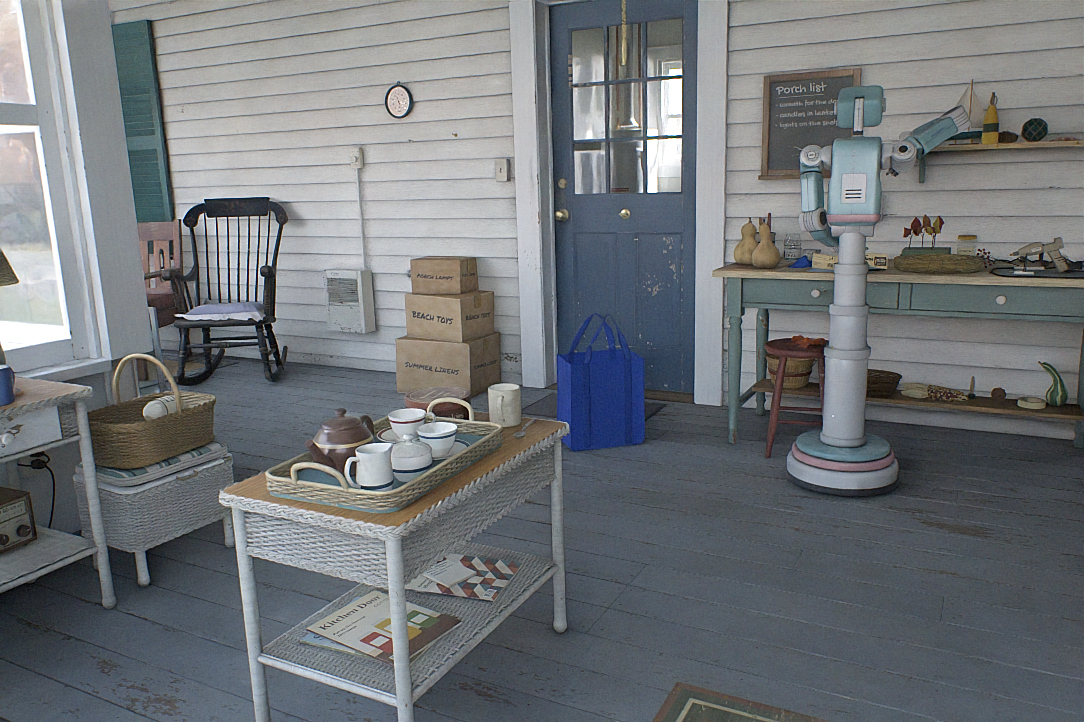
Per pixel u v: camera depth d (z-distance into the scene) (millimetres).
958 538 2693
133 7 5662
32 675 2084
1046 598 2308
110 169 2793
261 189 5472
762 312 3995
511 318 4791
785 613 2269
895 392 3722
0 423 2097
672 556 2628
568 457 3581
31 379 2407
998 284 3040
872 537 2719
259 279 5634
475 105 4621
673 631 2198
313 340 5529
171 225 5606
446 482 1719
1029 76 3412
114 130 2795
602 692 1948
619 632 2200
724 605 2327
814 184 3021
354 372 5299
